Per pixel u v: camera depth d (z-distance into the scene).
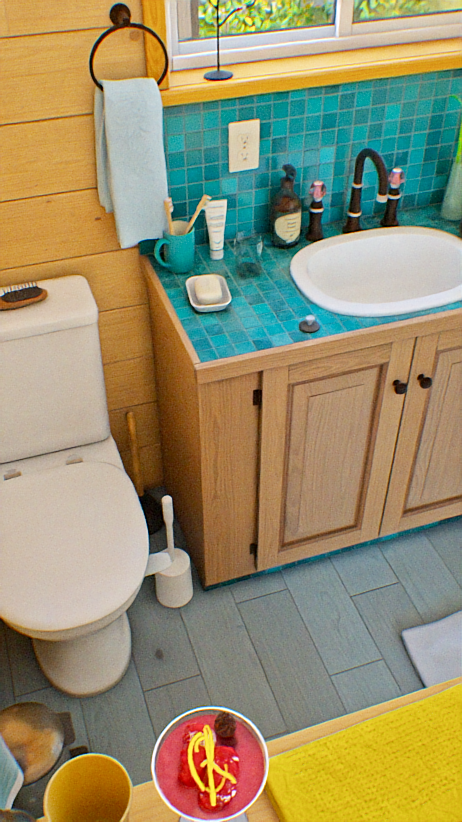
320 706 1.952
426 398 1.928
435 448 2.068
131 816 0.898
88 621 1.612
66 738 1.656
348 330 1.708
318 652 2.063
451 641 2.065
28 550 1.731
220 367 1.626
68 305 1.796
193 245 1.849
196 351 1.657
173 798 0.759
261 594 2.195
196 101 1.714
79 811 0.859
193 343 1.675
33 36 1.556
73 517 1.799
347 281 2.030
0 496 1.849
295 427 1.853
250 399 1.760
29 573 1.686
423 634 2.076
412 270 2.047
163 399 2.150
